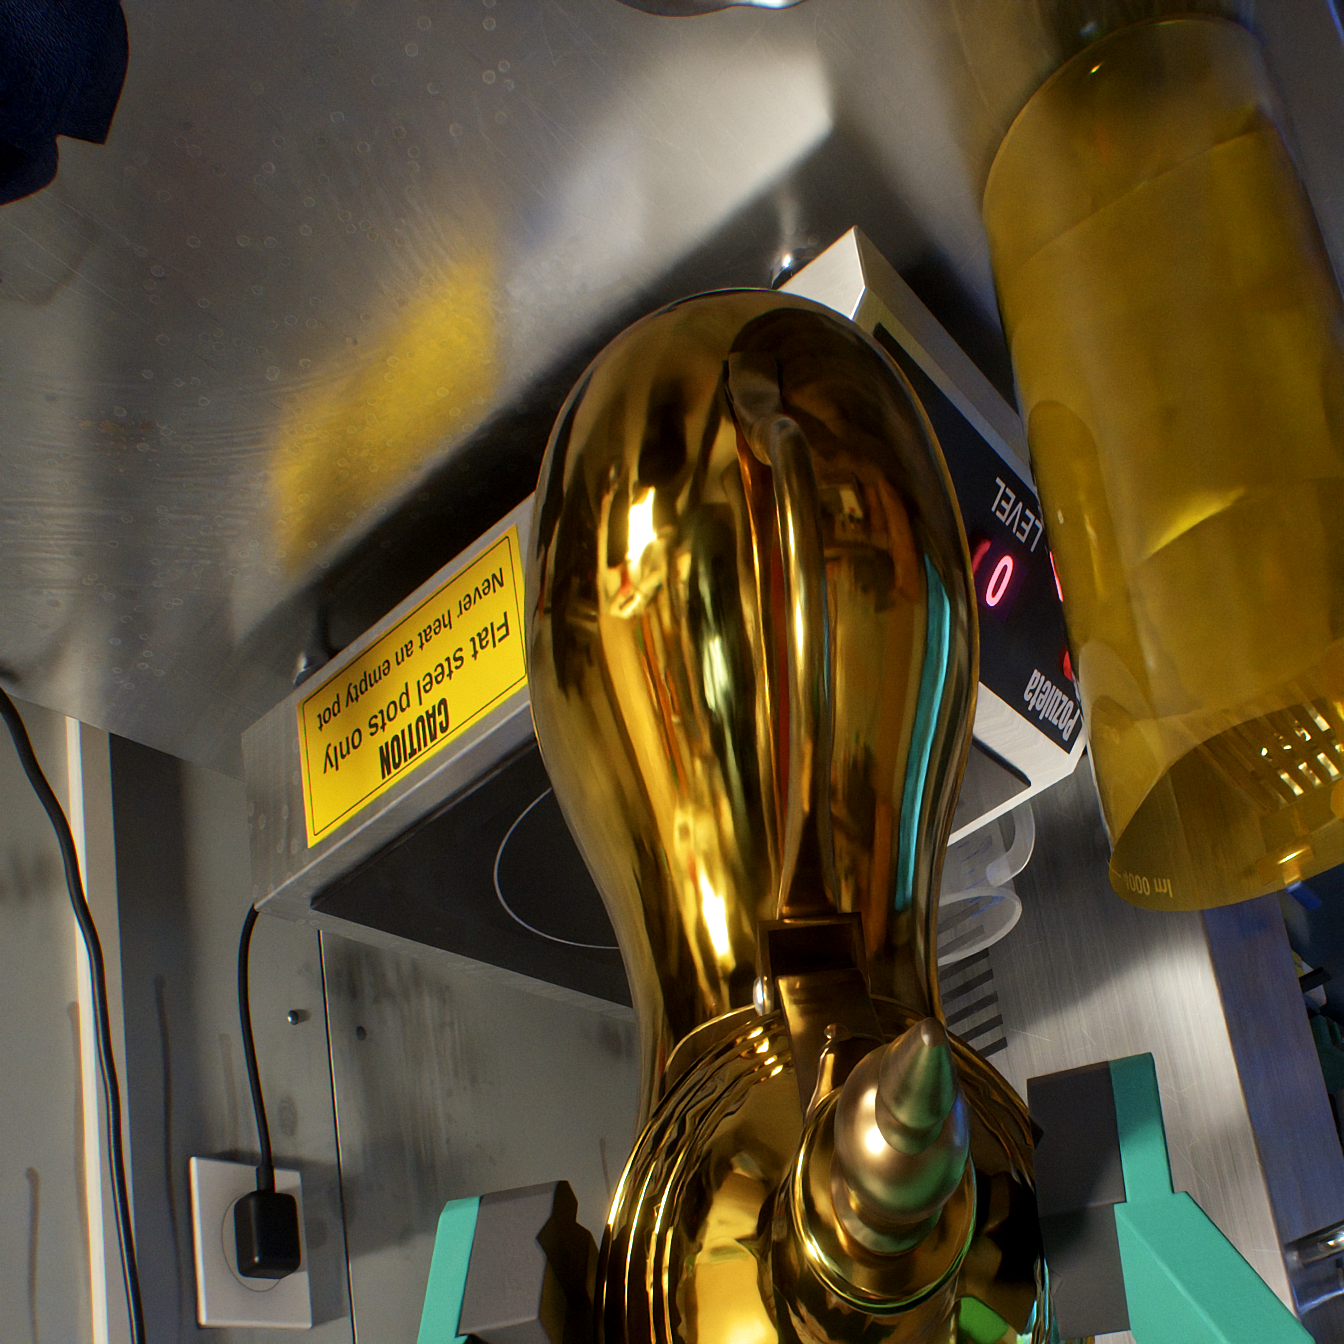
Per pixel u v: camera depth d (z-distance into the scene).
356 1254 1.082
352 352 0.695
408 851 0.818
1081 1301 0.172
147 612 0.799
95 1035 0.942
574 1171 1.305
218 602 0.807
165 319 0.655
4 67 0.479
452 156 0.627
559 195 0.656
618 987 1.031
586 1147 1.327
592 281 0.698
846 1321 0.151
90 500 0.726
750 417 0.230
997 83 0.667
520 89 0.610
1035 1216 0.182
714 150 0.657
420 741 0.780
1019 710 0.885
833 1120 0.150
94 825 0.982
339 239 0.645
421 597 0.795
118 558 0.762
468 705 0.765
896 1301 0.146
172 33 0.556
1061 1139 0.168
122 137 0.583
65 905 0.963
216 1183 0.993
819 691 0.188
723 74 0.628
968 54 0.651
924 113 0.670
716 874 0.232
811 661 0.187
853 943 0.209
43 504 0.721
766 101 0.644
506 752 0.773
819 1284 0.148
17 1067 0.906
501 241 0.667
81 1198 0.918
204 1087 1.013
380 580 0.826
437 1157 1.174
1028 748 0.915
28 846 0.952
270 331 0.674
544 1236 0.179
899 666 0.245
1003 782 0.933
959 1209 0.149
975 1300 0.170
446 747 0.770
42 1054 0.922
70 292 0.632
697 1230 0.174
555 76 0.609
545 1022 1.326
